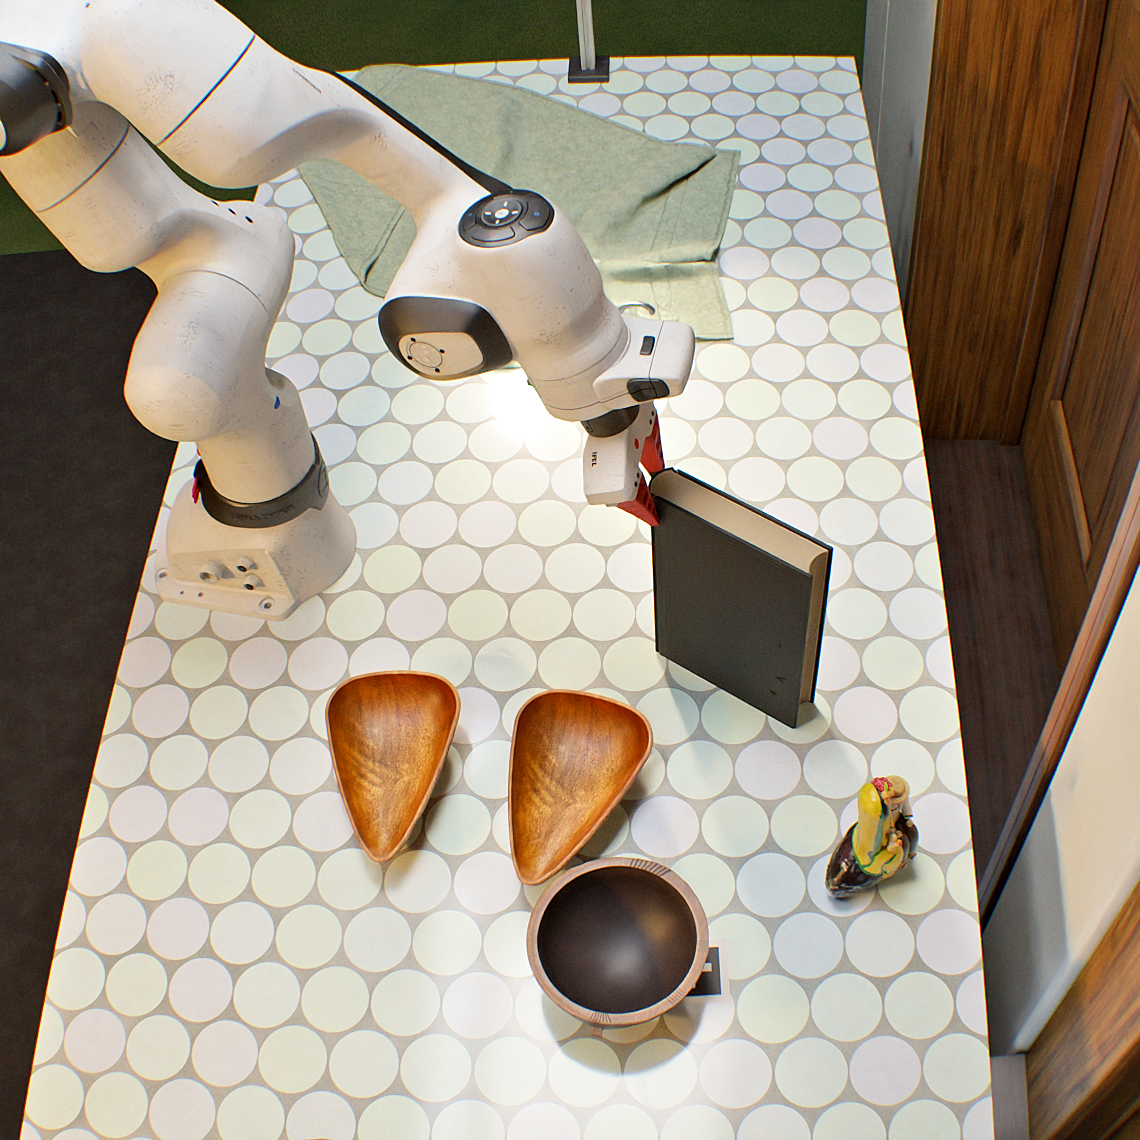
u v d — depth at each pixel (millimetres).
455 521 1510
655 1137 1112
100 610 2464
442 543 1493
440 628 1429
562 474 1537
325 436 1597
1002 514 2425
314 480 1385
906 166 2282
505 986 1201
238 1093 1154
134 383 1151
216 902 1265
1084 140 1966
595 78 1971
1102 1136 1302
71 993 1216
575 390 1084
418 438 1584
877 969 1184
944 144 2017
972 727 2181
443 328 1047
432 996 1200
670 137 1886
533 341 1052
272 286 1233
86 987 1219
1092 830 1184
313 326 1709
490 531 1498
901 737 1317
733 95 1940
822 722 1334
